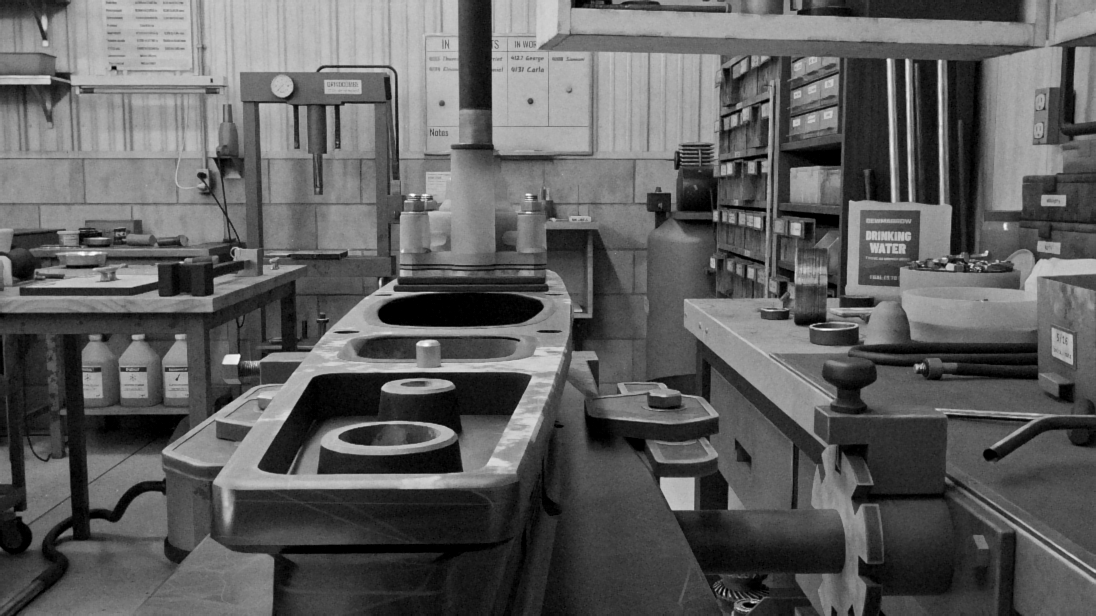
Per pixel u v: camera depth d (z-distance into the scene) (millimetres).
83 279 2537
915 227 1611
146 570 3027
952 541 637
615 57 4691
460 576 214
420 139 4709
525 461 227
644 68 4692
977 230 2328
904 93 2291
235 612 340
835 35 1496
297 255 4367
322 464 240
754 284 3273
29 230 4414
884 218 1627
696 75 4701
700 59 4697
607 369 4839
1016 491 634
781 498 1216
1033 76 2070
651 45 1536
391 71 4673
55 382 4246
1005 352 1162
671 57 4697
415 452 235
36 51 4623
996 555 581
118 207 4702
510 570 306
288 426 270
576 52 4664
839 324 1287
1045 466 691
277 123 4686
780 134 2882
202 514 2366
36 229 4524
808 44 1525
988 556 591
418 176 4721
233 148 4604
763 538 649
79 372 3241
